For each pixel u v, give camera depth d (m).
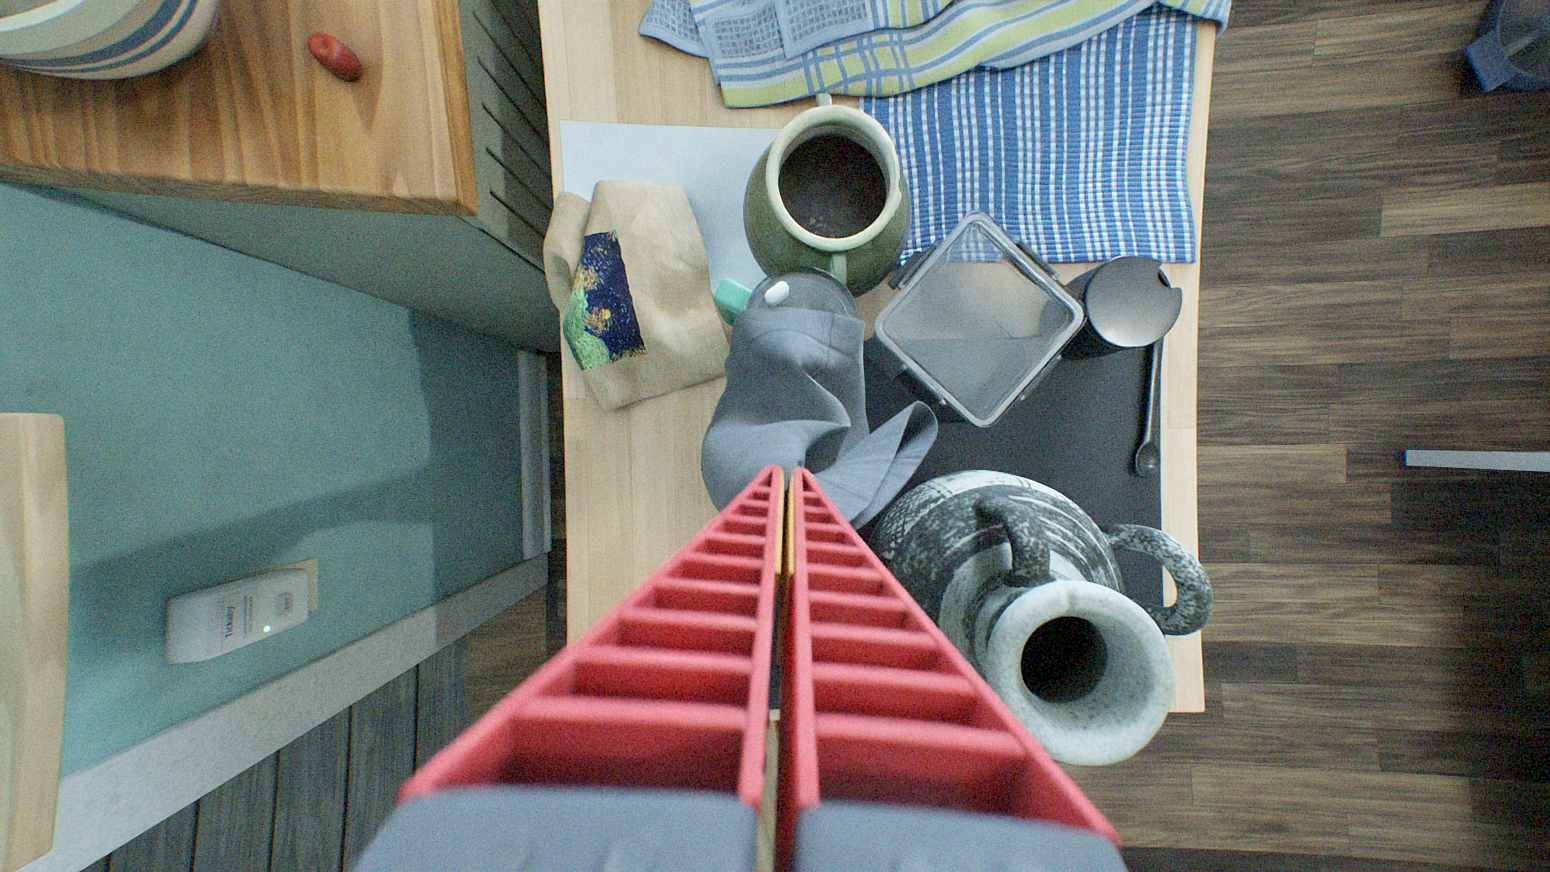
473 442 1.126
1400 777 1.544
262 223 0.603
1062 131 0.551
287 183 0.491
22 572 0.422
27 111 0.482
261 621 0.659
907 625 0.091
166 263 0.625
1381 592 1.534
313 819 1.407
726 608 0.089
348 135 0.492
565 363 0.533
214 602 0.614
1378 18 1.498
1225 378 1.502
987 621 0.332
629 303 0.499
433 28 0.495
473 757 0.057
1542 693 1.556
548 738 0.063
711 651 0.081
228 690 0.677
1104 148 0.554
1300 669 1.528
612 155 0.531
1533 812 1.560
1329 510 1.523
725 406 0.374
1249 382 1.505
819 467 0.334
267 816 1.402
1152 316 0.473
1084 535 0.393
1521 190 1.525
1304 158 1.498
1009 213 0.550
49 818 0.440
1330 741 1.535
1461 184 1.518
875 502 0.192
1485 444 1.537
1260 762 1.527
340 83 0.491
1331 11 1.492
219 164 0.488
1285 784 1.531
